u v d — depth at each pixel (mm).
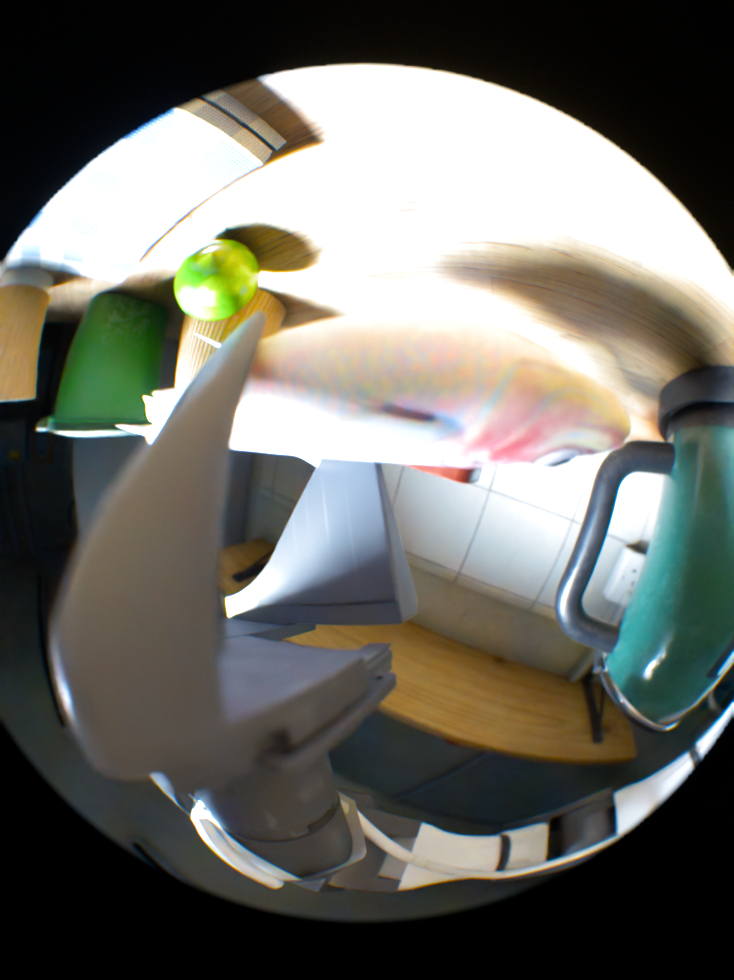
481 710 251
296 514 101
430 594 433
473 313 136
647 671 53
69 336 742
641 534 233
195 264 72
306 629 103
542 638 333
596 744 124
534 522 332
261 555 549
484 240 65
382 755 547
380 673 65
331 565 89
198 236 71
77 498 243
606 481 118
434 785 461
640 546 234
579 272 53
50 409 839
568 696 247
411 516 429
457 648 388
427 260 95
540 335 125
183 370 160
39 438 780
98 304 92
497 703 261
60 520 1139
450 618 417
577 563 132
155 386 195
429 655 365
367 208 62
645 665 57
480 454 51
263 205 57
